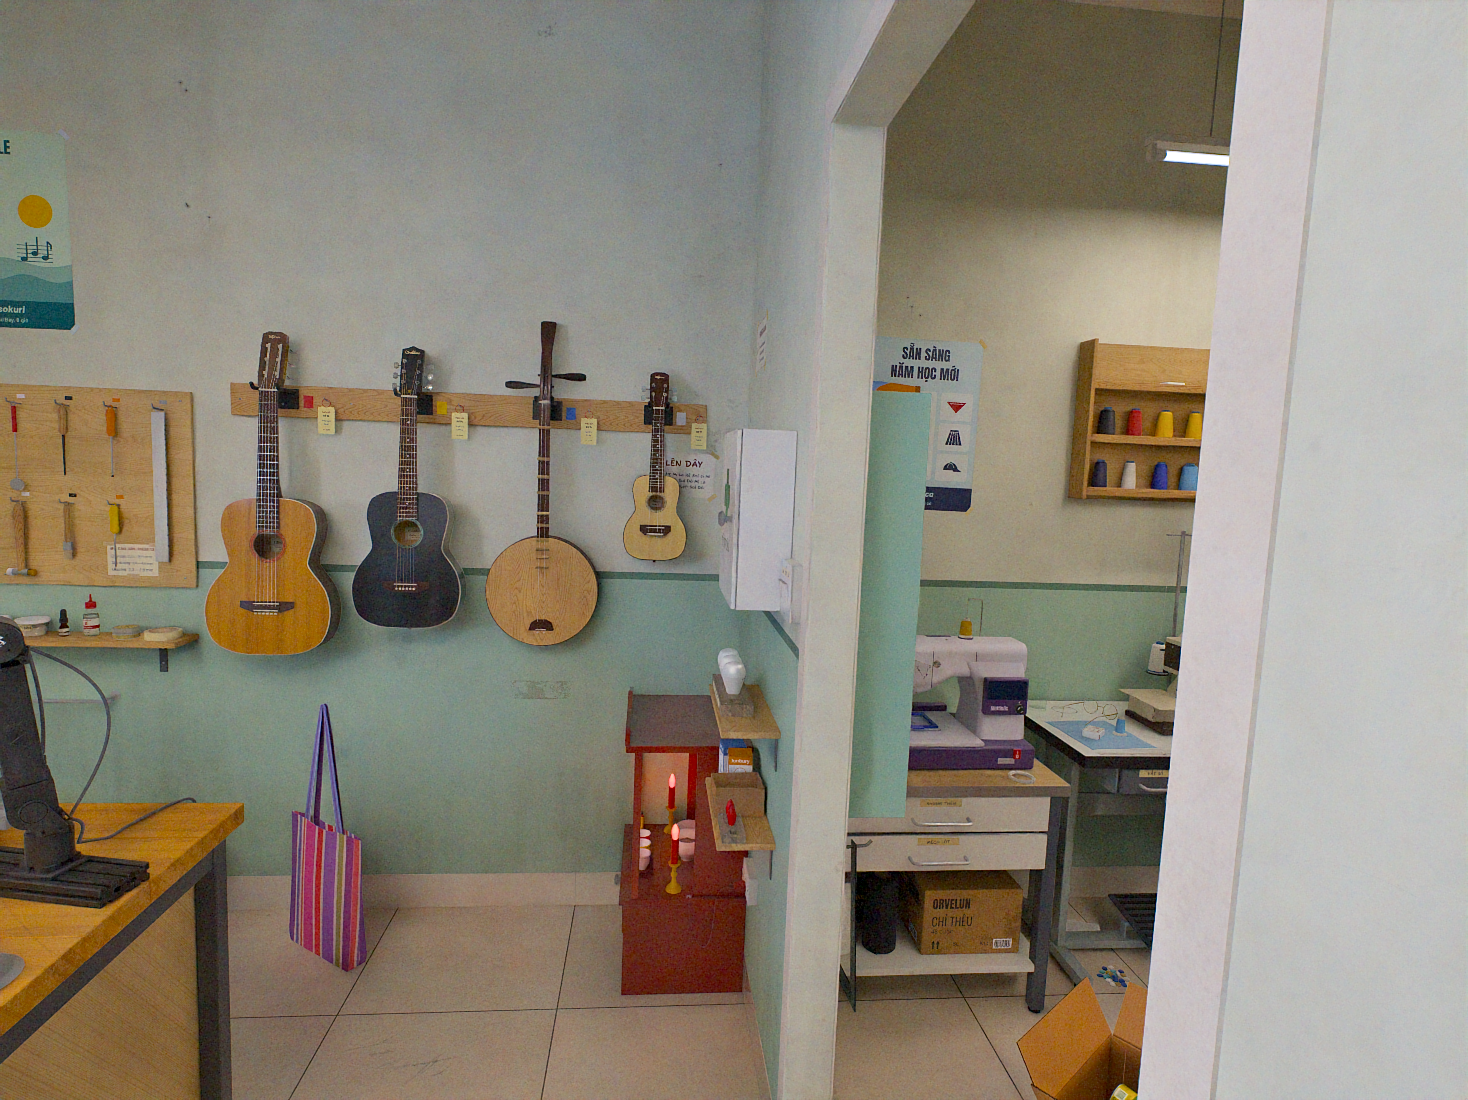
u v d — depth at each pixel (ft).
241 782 8.719
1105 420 9.007
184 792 8.672
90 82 7.880
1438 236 1.068
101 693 4.416
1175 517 9.441
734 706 6.386
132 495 8.259
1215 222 9.118
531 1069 6.724
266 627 8.085
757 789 6.593
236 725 8.652
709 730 7.901
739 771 6.945
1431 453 1.069
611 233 8.499
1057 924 8.485
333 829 8.044
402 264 8.331
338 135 8.145
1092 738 8.106
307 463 8.444
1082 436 9.006
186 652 8.524
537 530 8.455
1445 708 1.040
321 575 8.254
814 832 5.343
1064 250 8.985
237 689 8.614
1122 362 9.153
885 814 5.554
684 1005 7.590
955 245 8.862
